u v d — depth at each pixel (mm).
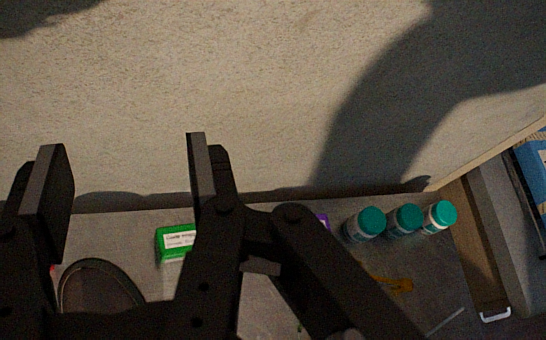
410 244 748
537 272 771
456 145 681
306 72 414
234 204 121
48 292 116
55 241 124
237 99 436
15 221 110
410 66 436
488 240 830
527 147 812
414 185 853
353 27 362
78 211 649
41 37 303
